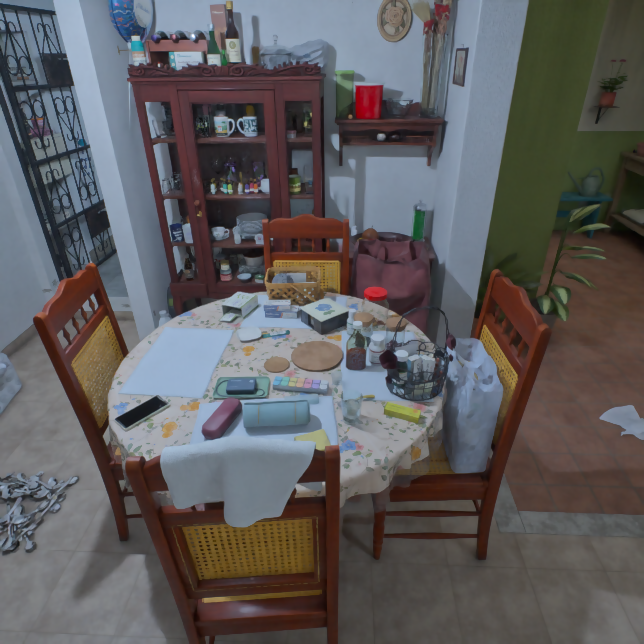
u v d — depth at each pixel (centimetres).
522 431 244.5
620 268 428.3
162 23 247.7
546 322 310.9
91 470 224.0
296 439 134.3
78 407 154.5
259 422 137.0
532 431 244.4
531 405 262.5
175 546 103.4
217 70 219.7
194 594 115.6
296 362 168.7
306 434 135.8
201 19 245.9
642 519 197.4
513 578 176.0
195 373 165.0
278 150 239.8
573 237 501.6
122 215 251.3
